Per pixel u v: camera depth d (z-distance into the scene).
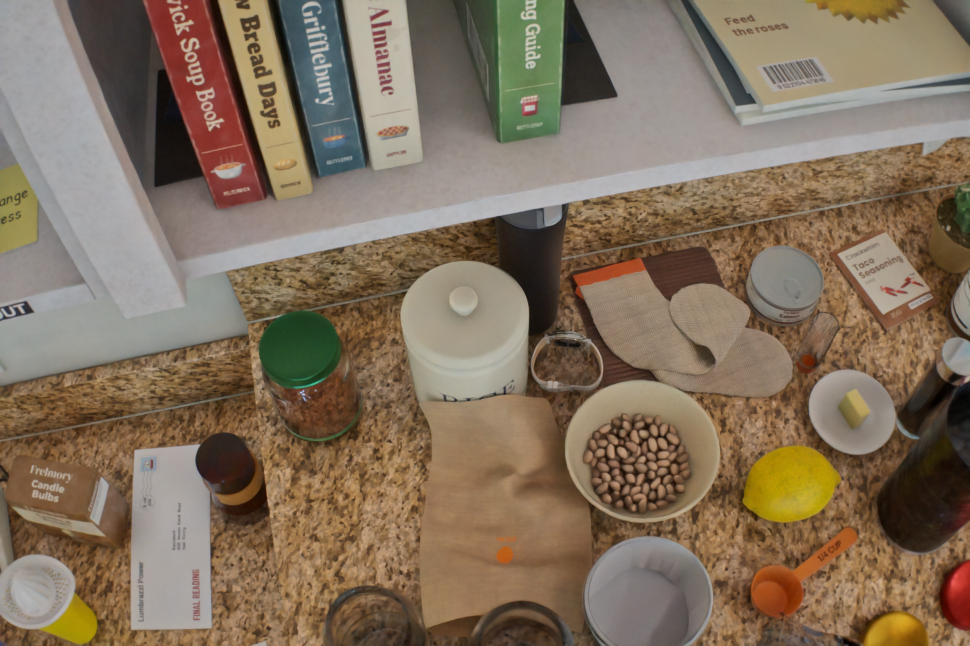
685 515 0.920
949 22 0.596
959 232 1.029
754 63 0.566
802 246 1.097
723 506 0.923
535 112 0.539
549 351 1.029
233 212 0.535
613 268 1.075
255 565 1.059
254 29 0.432
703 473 0.900
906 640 0.816
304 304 1.058
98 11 0.484
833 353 1.015
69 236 0.476
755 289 1.026
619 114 0.567
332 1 0.443
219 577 1.050
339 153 0.533
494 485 0.917
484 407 0.908
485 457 0.943
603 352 1.022
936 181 1.134
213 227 0.529
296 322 0.903
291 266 0.996
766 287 1.025
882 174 1.094
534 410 0.945
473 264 0.909
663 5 0.626
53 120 0.384
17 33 0.338
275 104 0.476
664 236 1.104
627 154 0.549
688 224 1.094
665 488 0.906
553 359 1.023
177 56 0.436
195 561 1.059
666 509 0.895
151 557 1.061
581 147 0.553
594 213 1.038
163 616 1.020
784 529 0.906
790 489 0.860
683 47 0.601
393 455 0.967
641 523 0.917
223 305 1.061
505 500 0.907
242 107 0.489
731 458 0.952
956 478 0.744
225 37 0.459
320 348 0.886
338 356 0.891
